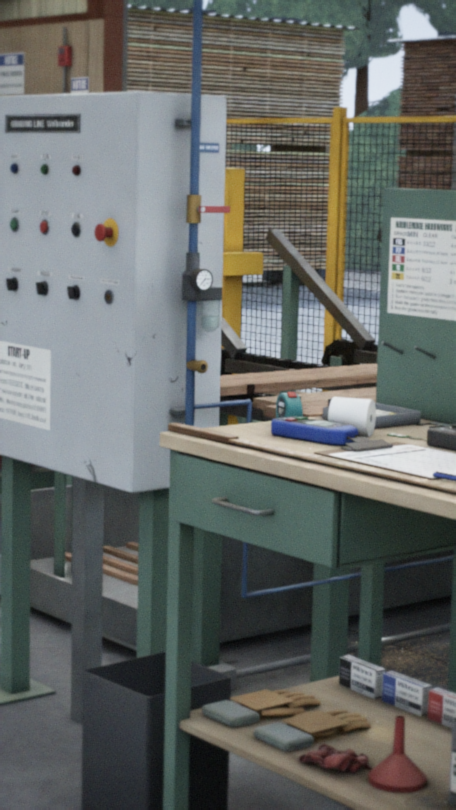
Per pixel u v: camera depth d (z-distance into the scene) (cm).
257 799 383.5
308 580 517.7
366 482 287.6
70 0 1189.1
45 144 400.1
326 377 500.5
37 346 409.6
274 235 660.9
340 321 634.0
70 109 390.6
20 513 445.8
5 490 446.2
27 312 412.1
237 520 316.9
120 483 385.5
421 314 358.4
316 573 433.8
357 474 293.7
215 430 338.6
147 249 376.2
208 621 476.2
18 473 443.8
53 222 399.8
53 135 397.1
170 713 342.0
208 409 393.4
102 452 390.4
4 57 1232.7
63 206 395.9
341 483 292.6
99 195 383.7
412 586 547.9
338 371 516.0
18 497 444.8
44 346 407.0
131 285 376.3
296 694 355.1
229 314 738.8
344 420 333.0
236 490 316.5
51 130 397.5
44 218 402.8
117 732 358.1
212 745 363.1
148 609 397.7
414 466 301.0
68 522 596.7
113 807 361.4
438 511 274.3
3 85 1236.6
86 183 387.5
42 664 482.4
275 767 317.7
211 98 382.1
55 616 521.4
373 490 286.3
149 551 395.6
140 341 378.3
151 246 376.8
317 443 325.7
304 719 336.2
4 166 415.6
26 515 447.1
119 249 379.0
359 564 300.4
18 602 449.1
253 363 577.3
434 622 537.7
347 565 298.5
